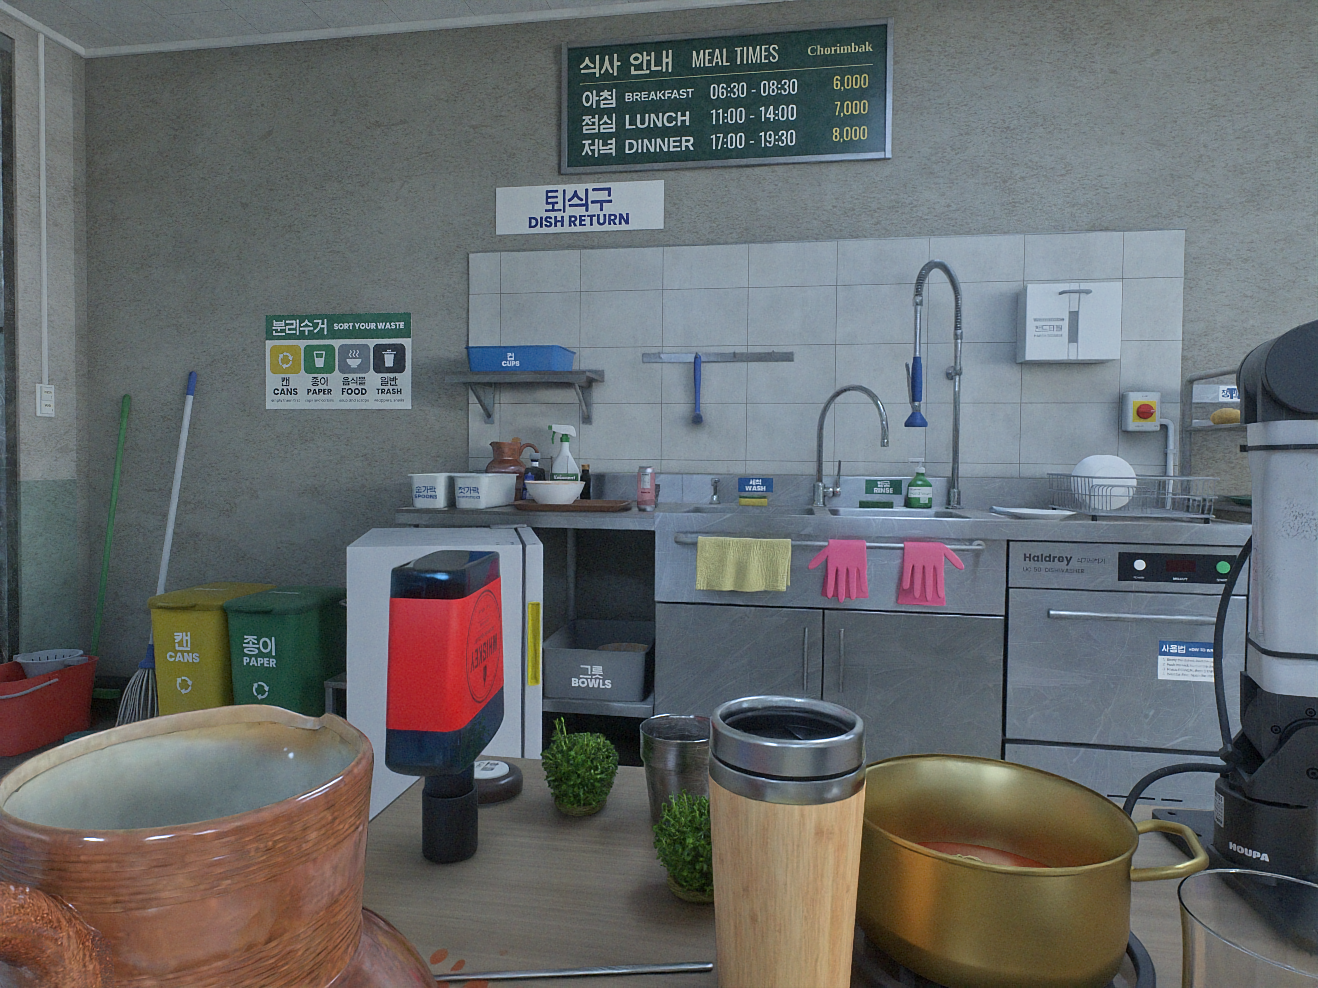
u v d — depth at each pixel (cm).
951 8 288.4
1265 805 59.0
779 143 298.4
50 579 334.4
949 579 232.2
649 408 309.5
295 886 23.0
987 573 230.5
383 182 325.9
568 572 309.7
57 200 334.9
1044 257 284.8
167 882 20.9
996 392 288.6
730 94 300.9
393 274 326.2
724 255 303.3
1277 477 58.7
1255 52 272.9
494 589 66.1
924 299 291.8
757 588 234.7
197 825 21.2
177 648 290.6
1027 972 43.8
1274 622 59.1
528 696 199.7
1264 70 272.6
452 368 323.2
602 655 252.3
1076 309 272.2
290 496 336.4
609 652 251.0
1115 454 282.7
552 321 314.9
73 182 342.2
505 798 74.0
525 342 317.0
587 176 312.0
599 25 309.6
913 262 292.1
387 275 326.7
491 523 253.3
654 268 307.8
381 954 26.9
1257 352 61.3
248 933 22.1
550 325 315.1
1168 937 54.2
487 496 260.9
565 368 299.6
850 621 236.7
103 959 20.7
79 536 347.7
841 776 41.0
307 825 23.1
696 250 304.9
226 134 336.8
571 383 314.4
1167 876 45.1
